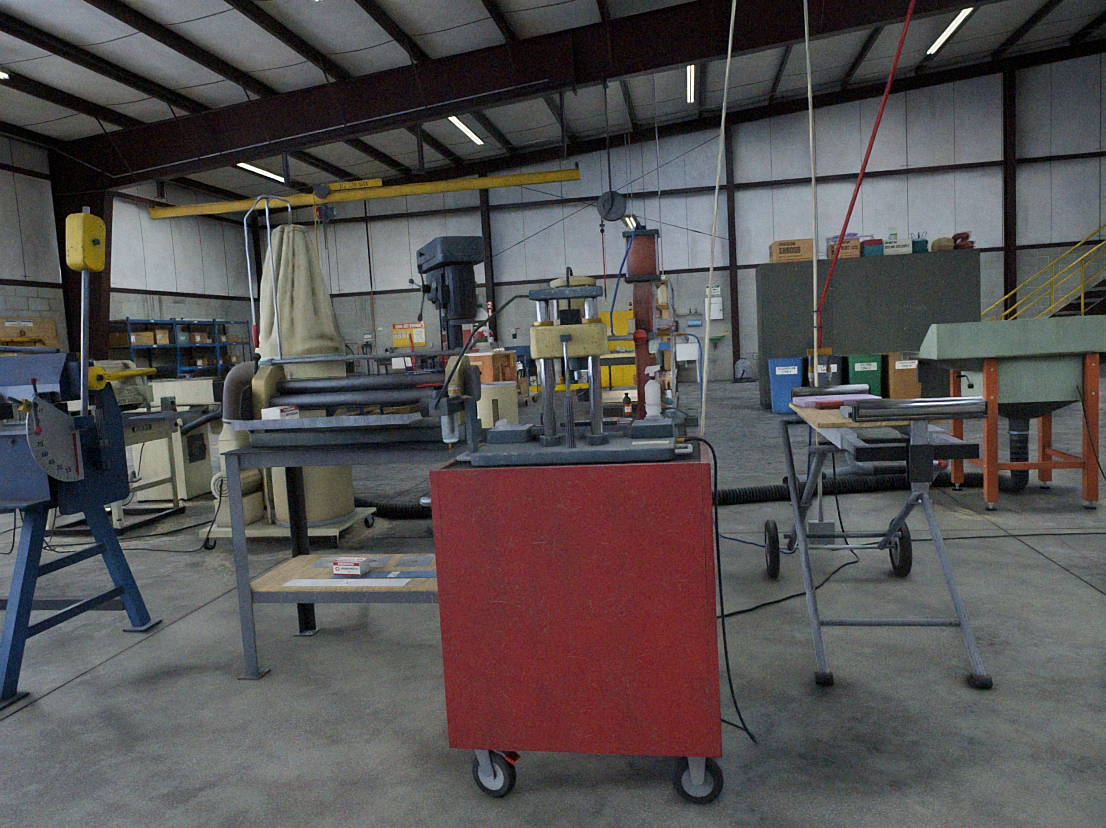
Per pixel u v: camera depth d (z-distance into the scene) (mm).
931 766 1985
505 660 1875
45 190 12668
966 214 16202
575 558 1822
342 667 2817
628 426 2046
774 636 2873
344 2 9596
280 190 18029
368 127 11704
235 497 2717
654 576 1795
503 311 17853
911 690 2396
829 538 3602
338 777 2092
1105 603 3009
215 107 12436
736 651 2759
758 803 1872
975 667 2405
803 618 3033
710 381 17227
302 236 4568
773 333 10616
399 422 2421
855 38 13661
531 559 1840
